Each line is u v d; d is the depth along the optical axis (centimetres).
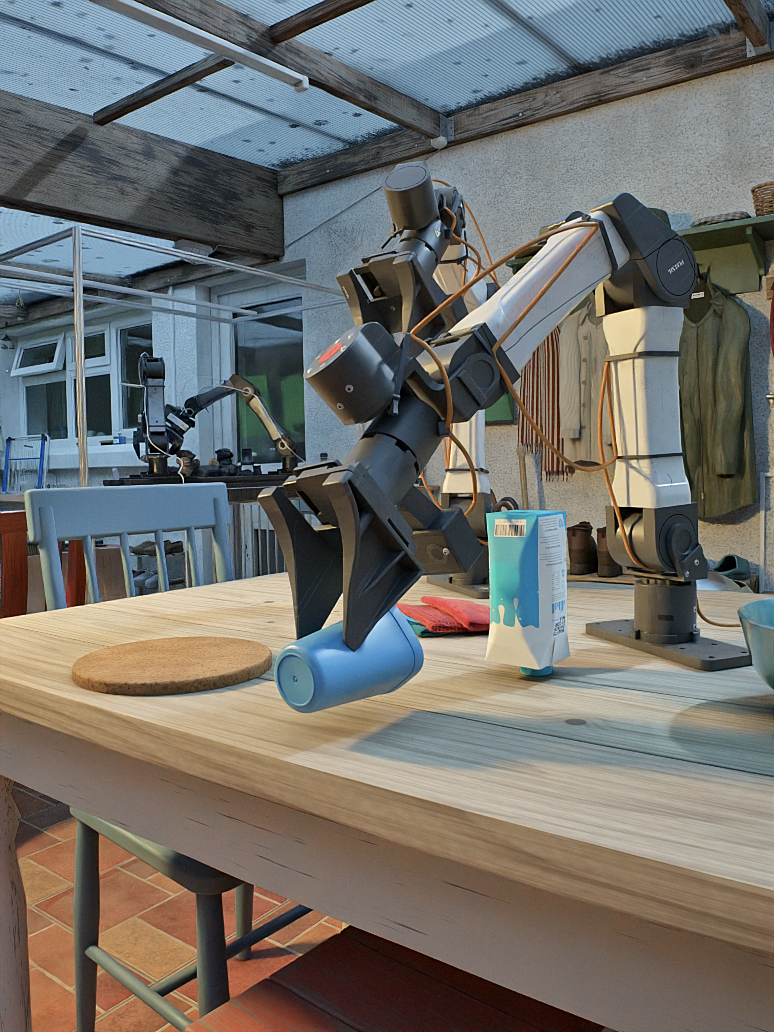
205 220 389.3
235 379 324.3
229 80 313.5
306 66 287.2
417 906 55.1
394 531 57.4
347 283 92.6
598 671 73.8
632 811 43.7
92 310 543.0
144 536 521.7
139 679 69.3
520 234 351.1
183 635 93.7
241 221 408.4
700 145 303.4
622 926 46.1
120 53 283.6
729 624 85.8
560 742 55.1
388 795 47.8
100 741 65.5
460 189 367.7
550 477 349.5
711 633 88.8
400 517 59.9
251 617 104.5
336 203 411.5
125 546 134.2
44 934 161.0
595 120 327.6
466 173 365.3
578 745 54.4
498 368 66.0
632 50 304.5
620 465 80.7
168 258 462.5
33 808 224.0
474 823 44.3
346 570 56.4
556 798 45.8
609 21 280.7
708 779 47.8
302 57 285.2
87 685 70.5
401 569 60.0
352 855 58.4
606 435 312.2
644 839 40.3
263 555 544.5
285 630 95.7
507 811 44.2
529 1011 70.3
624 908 39.3
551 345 339.1
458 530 65.2
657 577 80.9
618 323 78.7
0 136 304.5
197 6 245.9
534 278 69.8
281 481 312.1
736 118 294.9
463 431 120.6
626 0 266.0
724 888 36.3
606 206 71.8
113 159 346.2
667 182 311.9
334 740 56.6
